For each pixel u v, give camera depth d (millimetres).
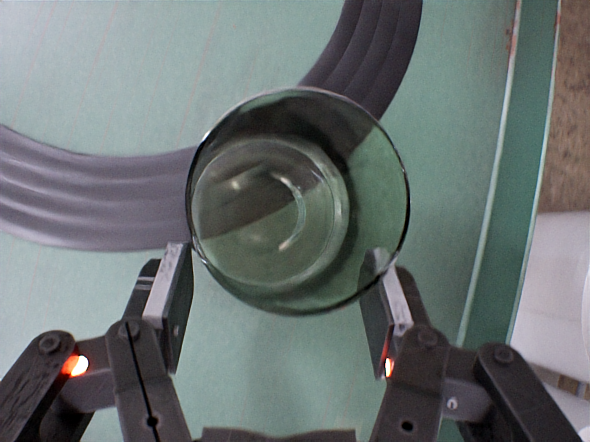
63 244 196
